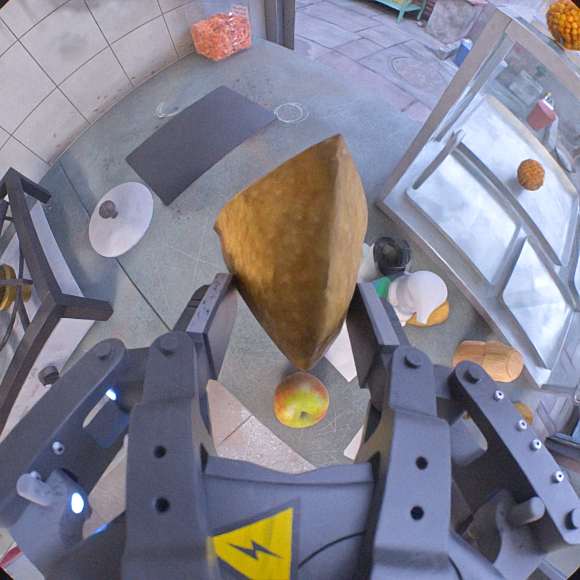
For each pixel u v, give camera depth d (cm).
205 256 36.9
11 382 20.4
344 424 33.1
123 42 31.0
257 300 8.8
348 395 33.8
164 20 32.7
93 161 40.2
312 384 28.8
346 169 6.5
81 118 38.4
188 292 36.0
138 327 34.9
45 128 32.1
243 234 8.6
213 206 38.2
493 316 33.6
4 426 21.5
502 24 6.8
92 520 93.6
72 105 33.9
